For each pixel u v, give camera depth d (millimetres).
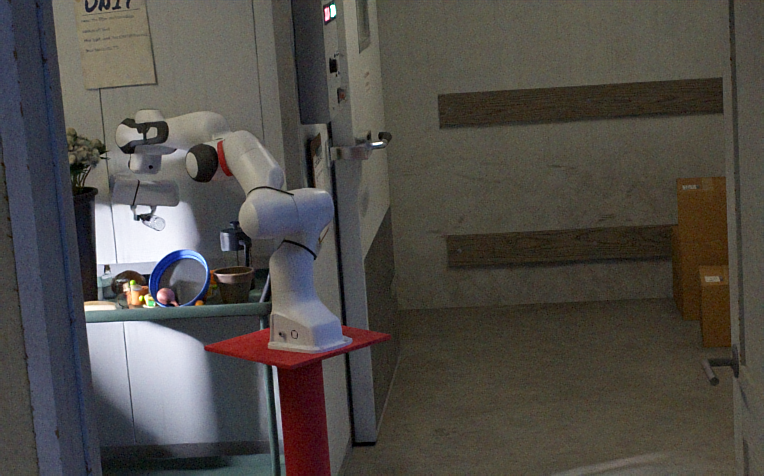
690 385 6485
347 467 5831
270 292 4723
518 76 7739
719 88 7639
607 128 7746
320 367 4432
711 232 7371
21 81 2053
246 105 5138
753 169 2851
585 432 6020
